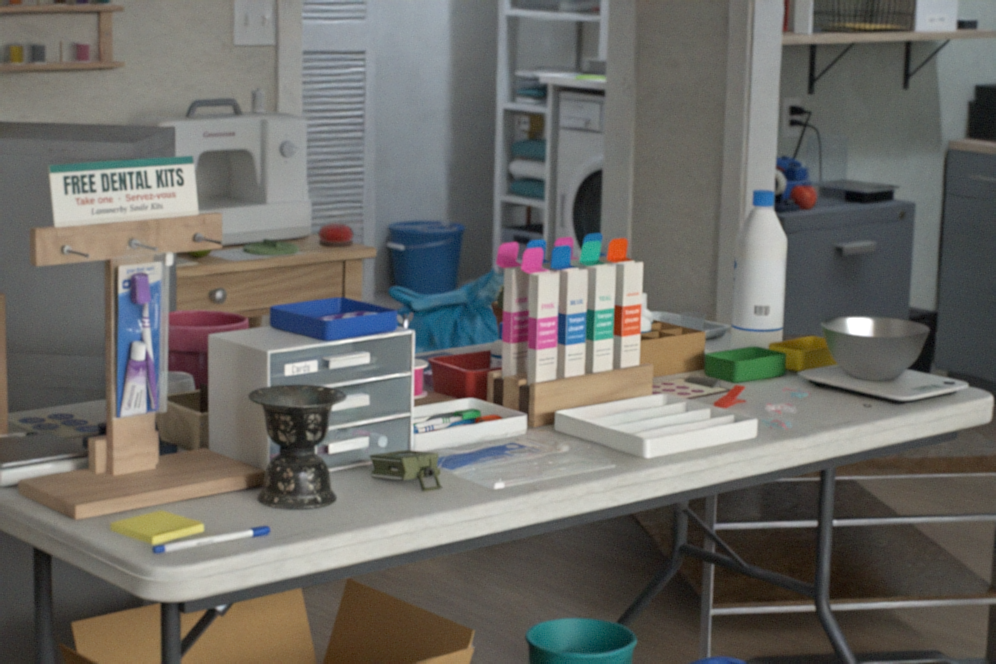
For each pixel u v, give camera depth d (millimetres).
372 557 2492
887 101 6327
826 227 5591
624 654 3550
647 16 5577
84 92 4564
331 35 7639
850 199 5791
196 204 2636
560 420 2954
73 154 3272
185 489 2572
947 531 5162
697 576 4229
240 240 4526
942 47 6249
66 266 3308
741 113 5342
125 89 4629
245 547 2395
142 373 2585
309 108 7641
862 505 4773
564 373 3034
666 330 3403
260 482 2644
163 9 4658
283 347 2654
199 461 2684
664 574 3663
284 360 2810
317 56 7625
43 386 3346
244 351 2667
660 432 2900
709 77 5431
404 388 2807
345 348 2875
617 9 5640
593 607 4532
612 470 2767
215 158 4810
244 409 2681
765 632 4398
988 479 5656
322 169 7725
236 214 4506
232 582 2365
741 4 5302
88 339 3327
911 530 4585
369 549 2487
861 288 5727
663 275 5637
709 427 2894
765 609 4082
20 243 3308
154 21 4648
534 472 2747
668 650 4276
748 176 5370
